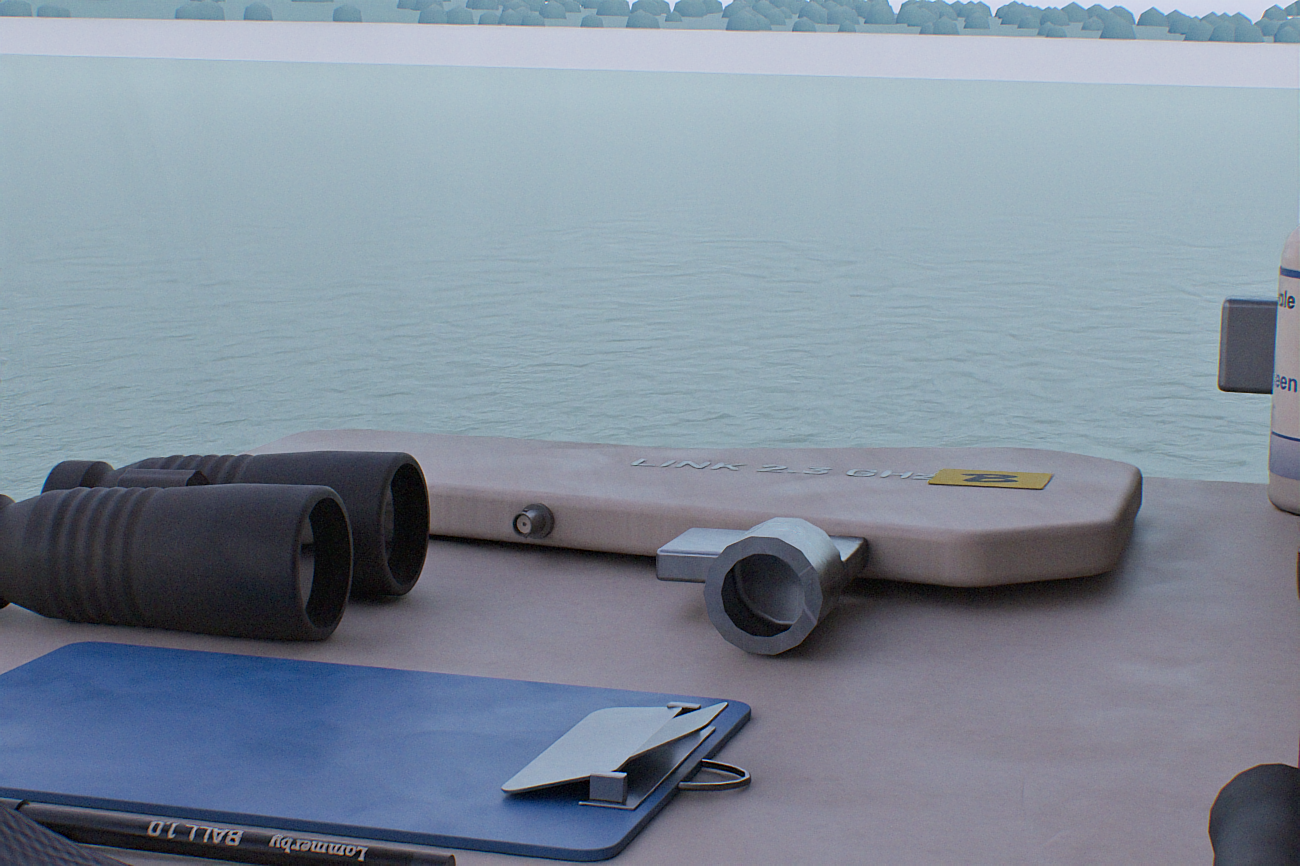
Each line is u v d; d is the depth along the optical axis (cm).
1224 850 63.7
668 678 89.7
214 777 75.8
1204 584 106.7
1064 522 102.7
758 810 75.0
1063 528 102.3
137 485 98.1
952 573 100.4
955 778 78.6
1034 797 76.8
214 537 91.6
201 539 91.7
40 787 74.5
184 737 79.9
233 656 89.9
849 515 103.6
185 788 74.7
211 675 87.3
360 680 87.1
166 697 84.4
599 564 108.0
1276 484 122.9
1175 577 107.9
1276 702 88.2
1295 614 101.6
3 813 66.1
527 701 84.9
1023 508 106.2
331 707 83.7
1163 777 79.2
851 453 122.6
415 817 72.5
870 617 99.5
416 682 87.0
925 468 117.8
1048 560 101.9
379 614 98.2
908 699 87.6
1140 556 112.0
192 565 91.7
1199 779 79.0
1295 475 121.4
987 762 80.3
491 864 69.7
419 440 138.1
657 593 102.8
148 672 87.5
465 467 115.7
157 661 89.0
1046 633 97.5
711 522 104.8
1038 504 107.4
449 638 94.7
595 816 72.9
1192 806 76.3
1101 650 95.0
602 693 86.1
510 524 109.0
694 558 97.7
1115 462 120.9
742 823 73.7
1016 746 82.2
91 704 83.4
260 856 68.7
